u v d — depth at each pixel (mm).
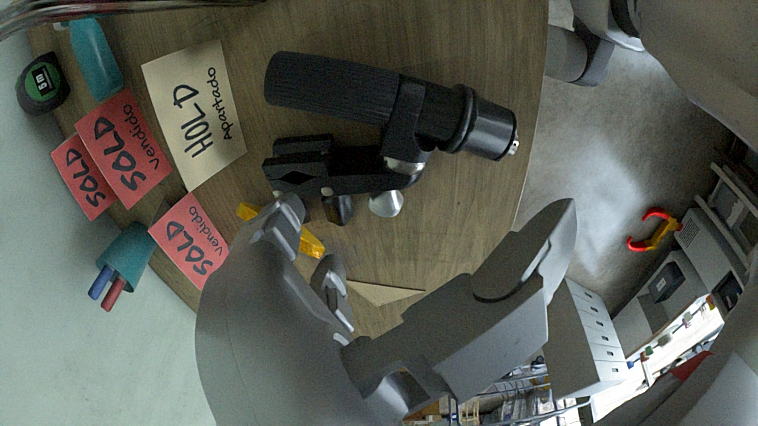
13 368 91
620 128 979
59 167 177
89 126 157
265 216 134
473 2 144
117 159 193
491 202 264
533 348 66
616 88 854
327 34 169
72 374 190
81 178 210
